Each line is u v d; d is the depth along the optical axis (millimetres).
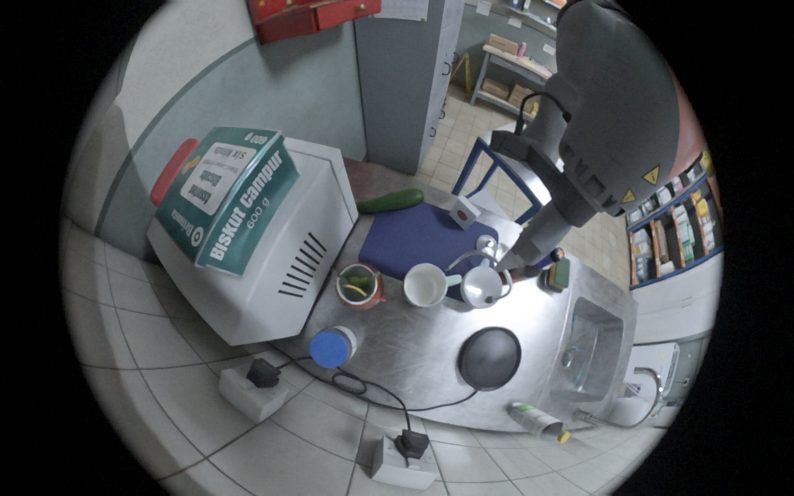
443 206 581
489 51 1288
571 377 533
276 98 575
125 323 101
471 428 396
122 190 169
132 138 143
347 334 406
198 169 191
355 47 760
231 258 209
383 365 445
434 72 788
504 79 1852
